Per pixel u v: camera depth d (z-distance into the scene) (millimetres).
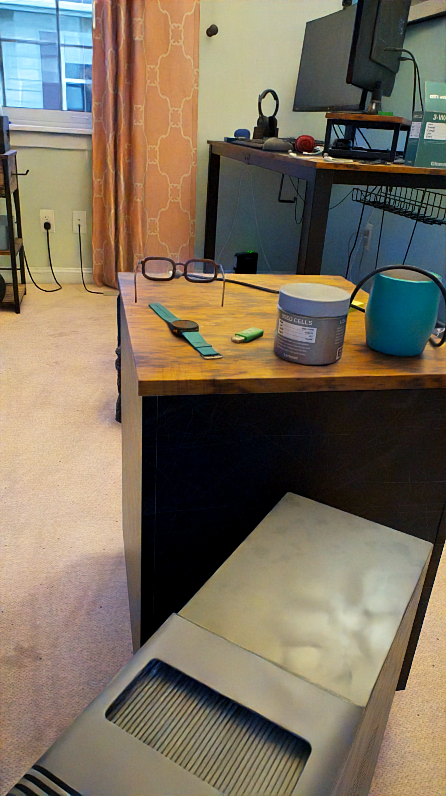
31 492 1417
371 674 422
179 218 3059
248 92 2985
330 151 1788
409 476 727
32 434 1673
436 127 1598
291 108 3057
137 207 2959
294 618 466
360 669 426
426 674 1007
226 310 848
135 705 386
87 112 2962
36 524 1308
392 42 1843
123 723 372
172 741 365
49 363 2156
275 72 2971
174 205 3031
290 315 657
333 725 367
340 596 491
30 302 2832
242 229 3269
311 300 639
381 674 435
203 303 874
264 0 2830
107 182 2889
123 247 3022
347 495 720
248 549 539
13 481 1455
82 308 2797
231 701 392
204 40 2850
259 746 364
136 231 3009
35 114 2919
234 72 2934
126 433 942
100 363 2187
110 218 2946
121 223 2959
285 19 2882
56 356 2222
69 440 1655
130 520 899
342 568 523
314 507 606
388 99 2510
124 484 1063
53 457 1568
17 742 854
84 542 1263
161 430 632
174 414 627
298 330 656
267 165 2022
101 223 3058
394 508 744
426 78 2226
